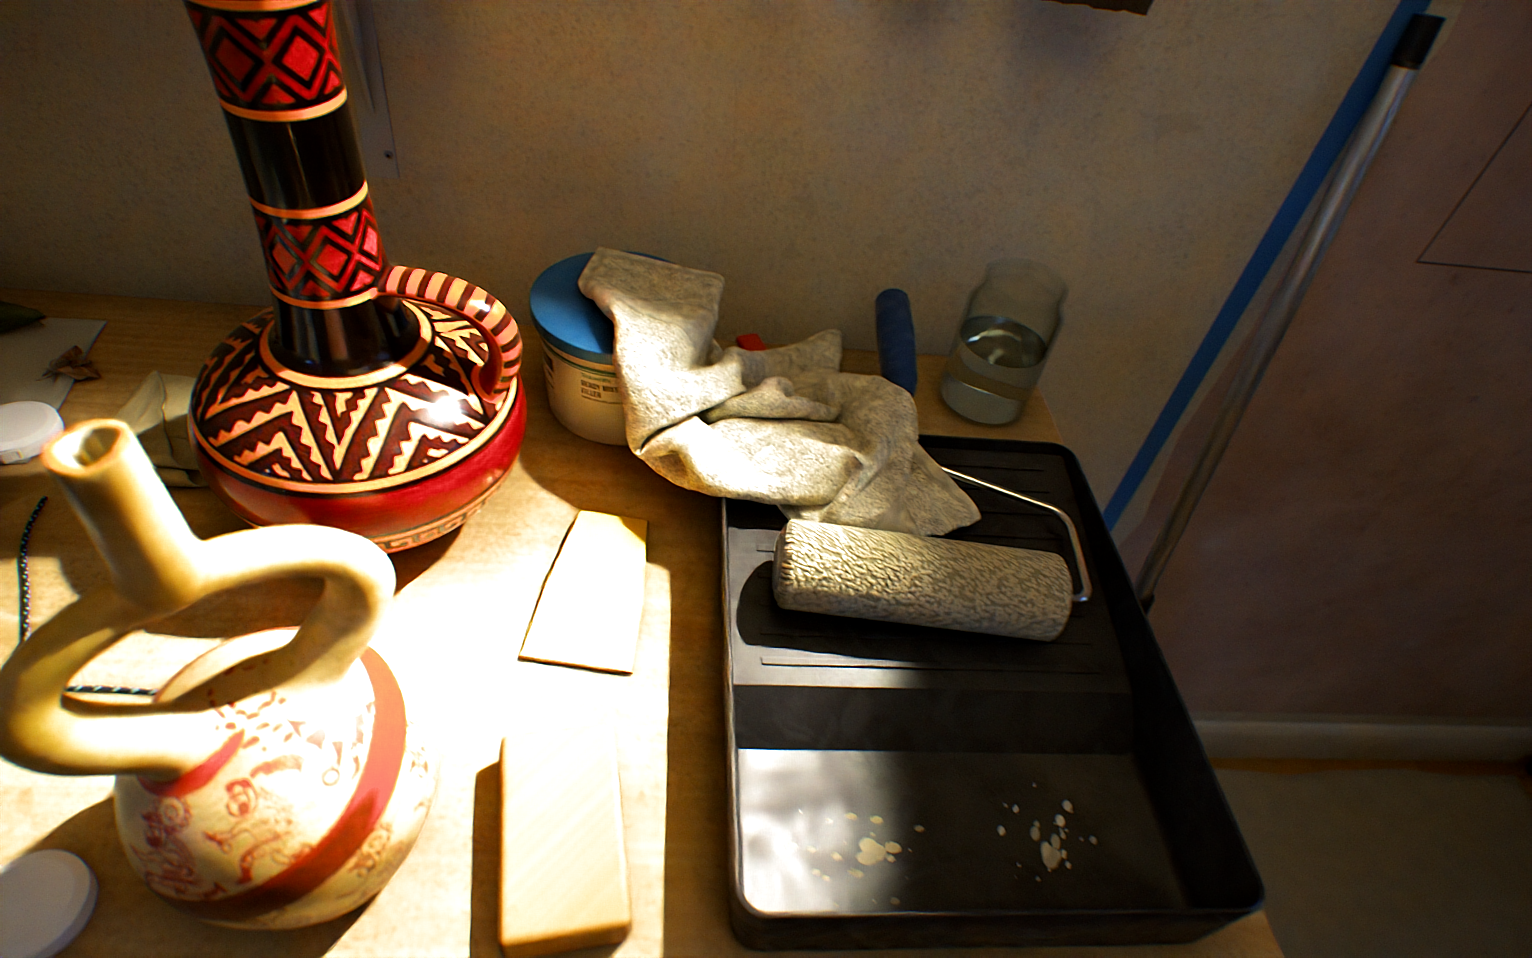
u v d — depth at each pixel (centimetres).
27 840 44.8
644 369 60.6
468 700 53.3
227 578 31.8
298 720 37.1
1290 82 70.0
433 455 51.4
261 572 32.6
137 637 53.4
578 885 44.1
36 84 65.1
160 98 66.3
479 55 65.3
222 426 49.9
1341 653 128.6
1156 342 87.6
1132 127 71.9
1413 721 146.0
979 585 53.7
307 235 45.7
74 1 61.4
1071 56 67.7
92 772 32.7
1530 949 132.3
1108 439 96.6
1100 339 86.9
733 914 43.9
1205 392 92.6
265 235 46.2
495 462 55.1
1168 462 99.6
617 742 52.6
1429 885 137.5
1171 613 119.2
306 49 40.4
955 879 49.2
